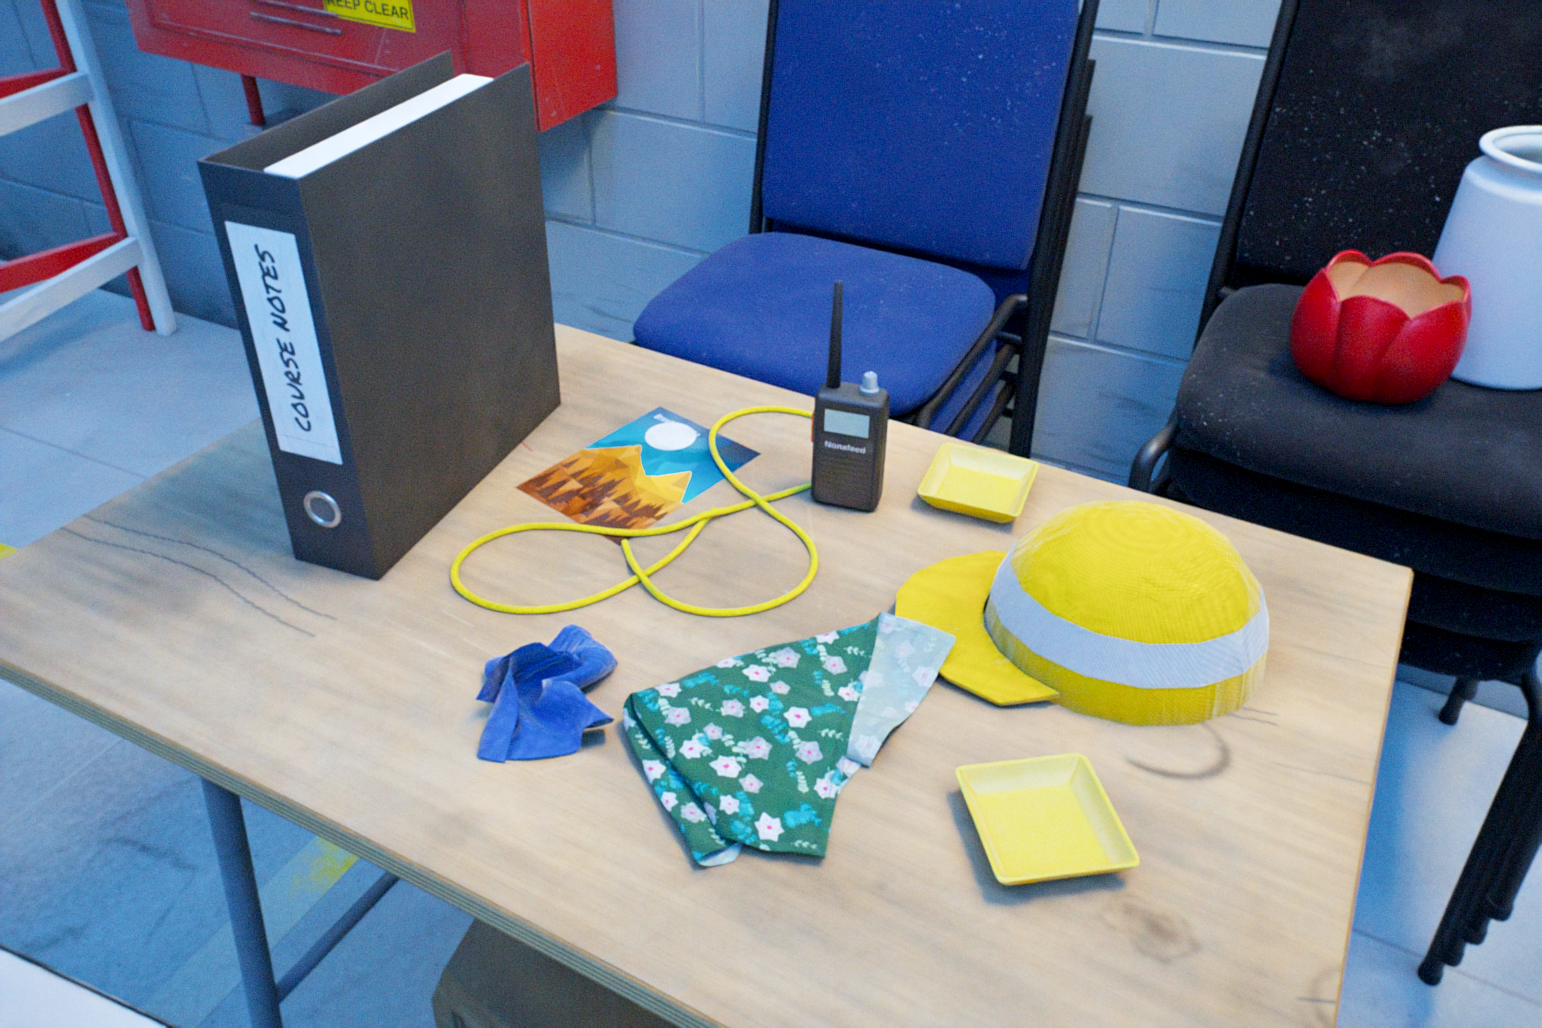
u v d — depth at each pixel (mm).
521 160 1028
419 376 952
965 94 1640
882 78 1680
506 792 787
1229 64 1634
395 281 900
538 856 746
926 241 1731
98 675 870
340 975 1496
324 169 807
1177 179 1732
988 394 1734
